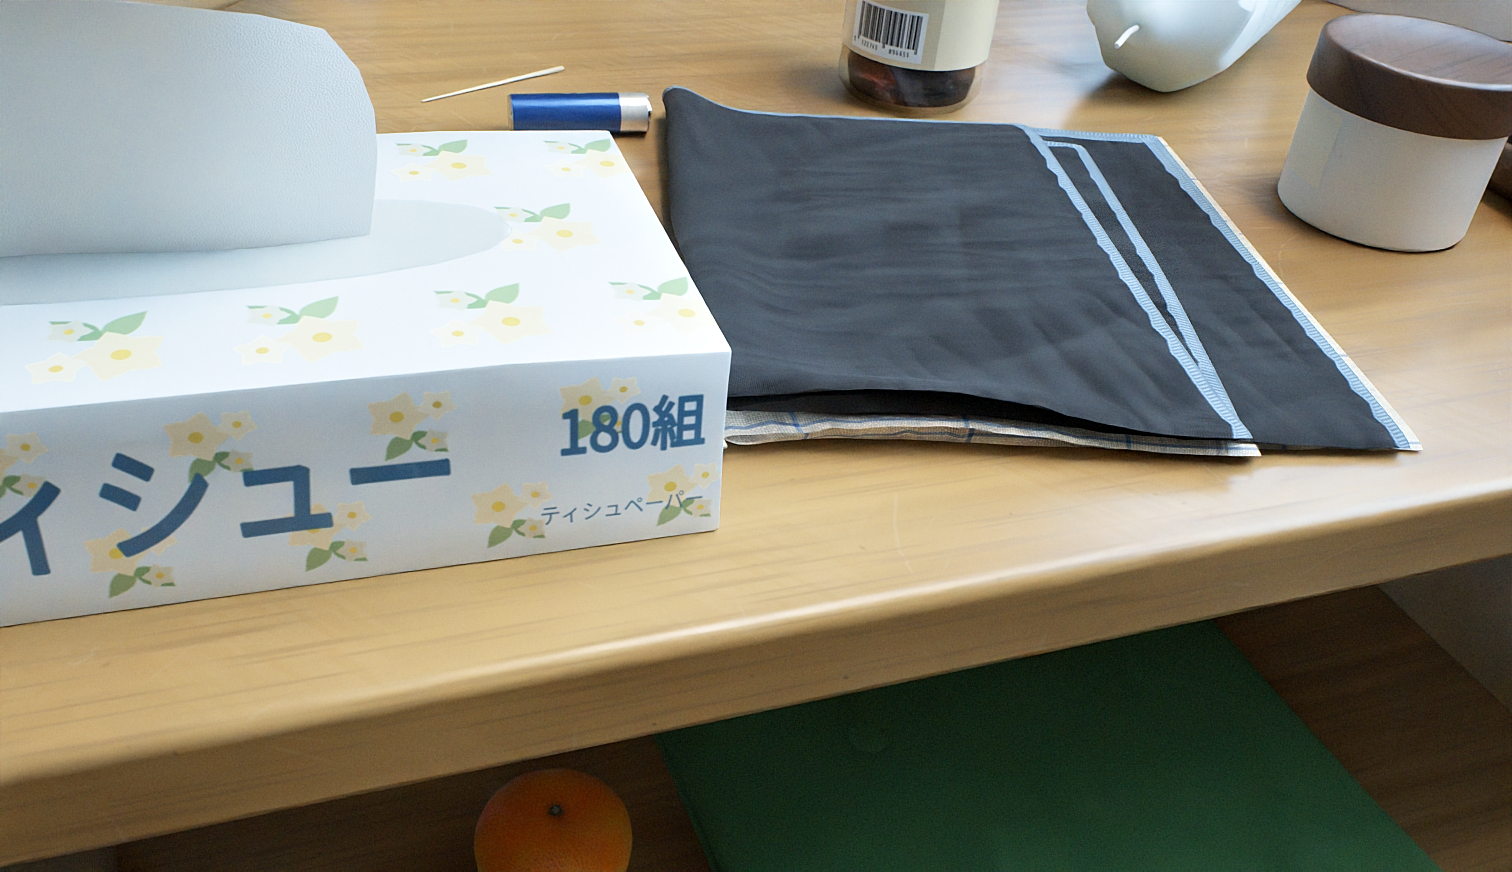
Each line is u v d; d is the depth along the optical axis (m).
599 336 0.282
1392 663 0.713
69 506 0.260
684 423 0.292
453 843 0.572
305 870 0.555
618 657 0.282
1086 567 0.318
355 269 0.294
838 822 0.564
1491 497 0.358
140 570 0.273
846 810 0.570
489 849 0.524
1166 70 0.554
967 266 0.413
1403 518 0.349
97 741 0.251
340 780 0.274
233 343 0.267
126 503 0.263
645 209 0.334
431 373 0.266
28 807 0.250
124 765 0.252
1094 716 0.628
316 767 0.269
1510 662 0.918
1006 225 0.438
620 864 0.533
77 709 0.255
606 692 0.285
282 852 0.561
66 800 0.252
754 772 0.583
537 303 0.290
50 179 0.278
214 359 0.262
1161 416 0.352
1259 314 0.413
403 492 0.282
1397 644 0.726
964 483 0.338
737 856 0.553
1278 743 0.624
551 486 0.292
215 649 0.271
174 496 0.266
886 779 0.586
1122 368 0.372
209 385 0.255
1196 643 0.676
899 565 0.310
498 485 0.288
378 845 0.568
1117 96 0.567
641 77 0.538
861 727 0.609
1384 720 0.679
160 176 0.278
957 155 0.481
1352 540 0.346
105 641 0.270
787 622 0.294
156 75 0.256
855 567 0.308
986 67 0.581
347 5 0.576
